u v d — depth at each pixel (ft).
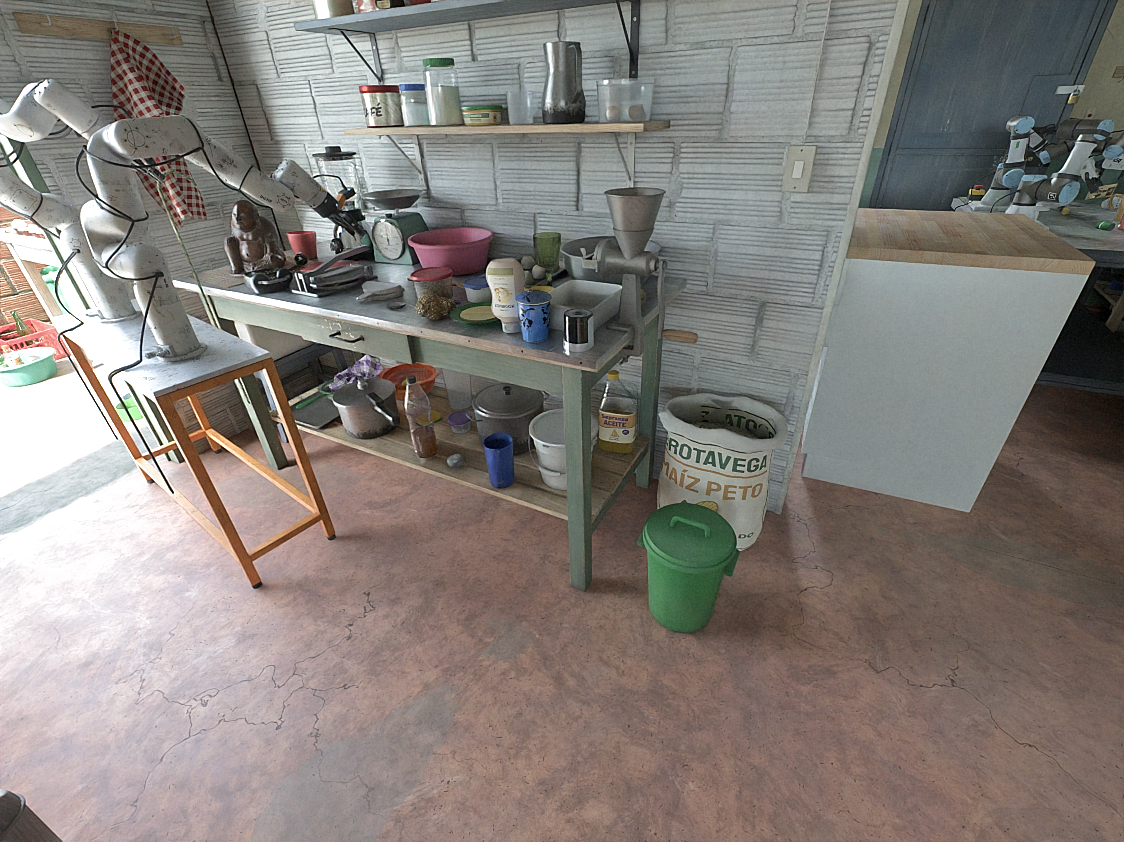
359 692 4.576
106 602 5.523
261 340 7.383
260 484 7.220
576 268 4.895
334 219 5.564
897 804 3.732
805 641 4.871
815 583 5.450
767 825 3.645
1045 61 10.332
